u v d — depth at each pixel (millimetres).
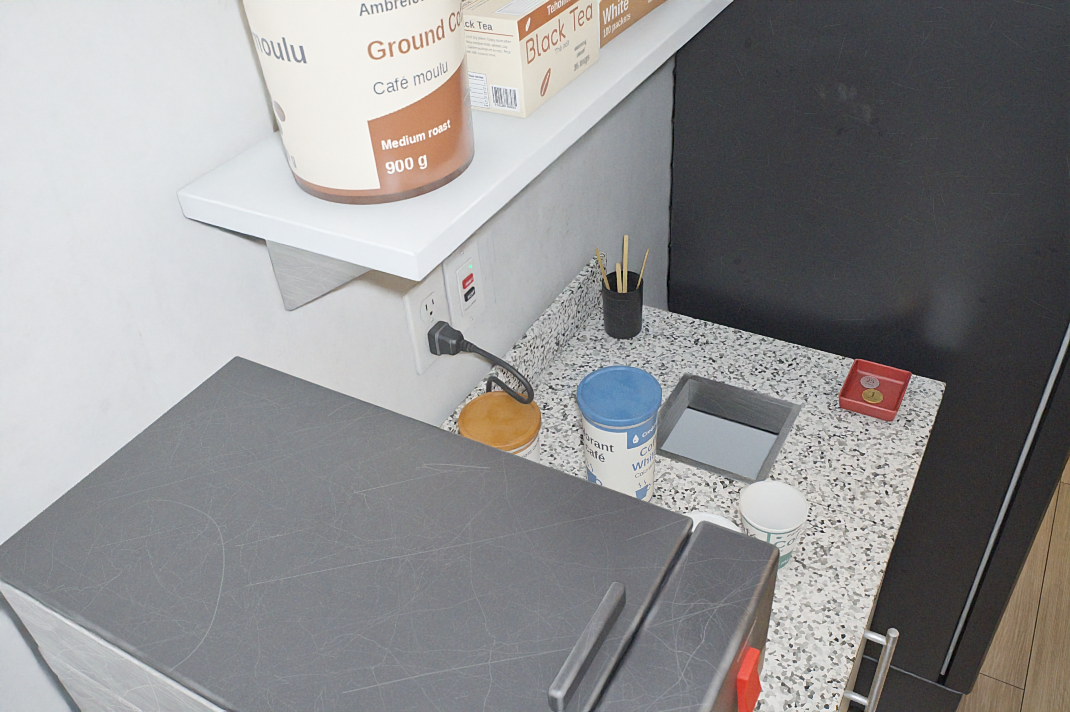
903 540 1479
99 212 637
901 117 1093
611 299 1306
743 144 1217
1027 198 1075
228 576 495
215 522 527
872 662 1690
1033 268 1119
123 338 682
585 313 1379
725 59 1162
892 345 1280
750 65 1150
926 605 1537
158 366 719
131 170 650
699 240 1341
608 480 1039
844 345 1320
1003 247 1122
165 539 520
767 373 1265
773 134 1188
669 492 1106
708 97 1204
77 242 628
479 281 1114
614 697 421
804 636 939
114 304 667
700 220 1320
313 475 551
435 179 640
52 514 542
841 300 1280
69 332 641
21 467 636
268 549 508
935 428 1324
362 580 487
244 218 650
